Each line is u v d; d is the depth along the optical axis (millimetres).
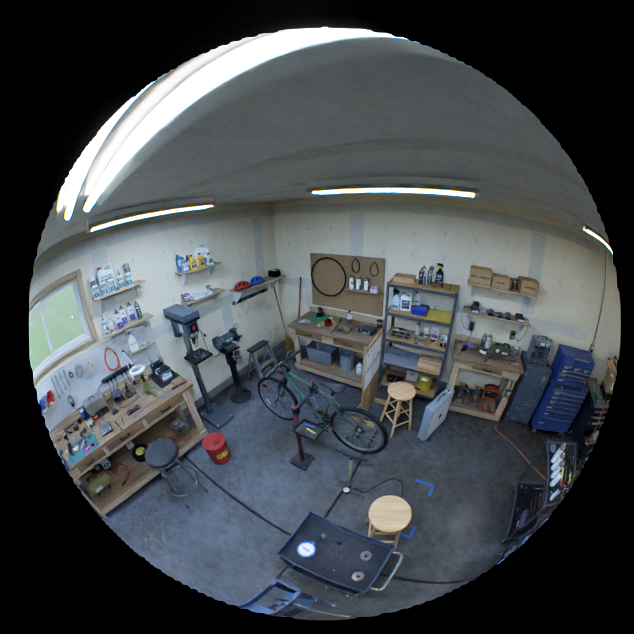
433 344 3113
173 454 1787
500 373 2579
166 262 2576
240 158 822
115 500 1509
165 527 1596
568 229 1850
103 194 507
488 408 2910
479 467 2243
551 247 2095
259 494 2180
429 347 3056
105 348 2034
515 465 2110
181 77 141
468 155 685
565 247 1968
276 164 1016
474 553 1274
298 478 2384
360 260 3506
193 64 117
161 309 2642
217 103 218
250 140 616
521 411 2588
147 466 2080
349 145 743
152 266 2425
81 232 1540
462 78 195
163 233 2445
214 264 2974
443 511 1854
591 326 1989
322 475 2418
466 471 2238
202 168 867
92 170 302
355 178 1554
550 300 2318
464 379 3356
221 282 3386
